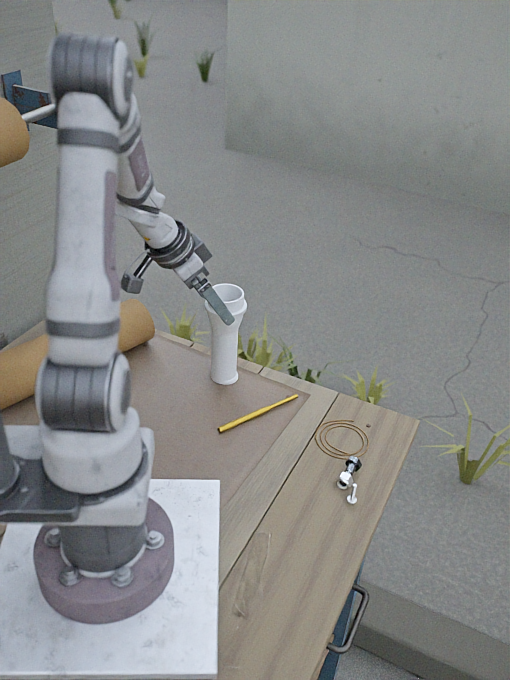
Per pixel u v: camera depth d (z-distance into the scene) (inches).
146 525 32.65
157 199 34.18
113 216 24.92
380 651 61.93
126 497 27.11
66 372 24.73
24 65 42.15
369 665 62.15
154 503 33.79
